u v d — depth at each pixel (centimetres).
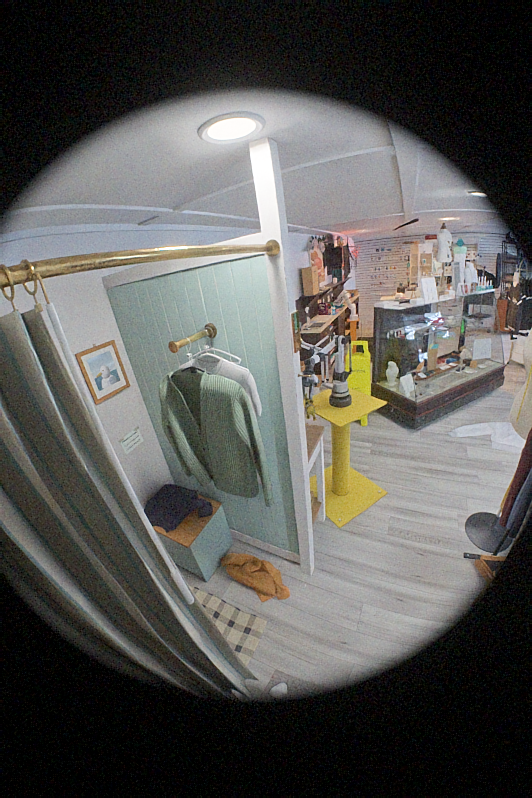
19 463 29.5
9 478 33.3
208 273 108.3
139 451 174.8
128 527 53.3
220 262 103.5
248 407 104.5
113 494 50.4
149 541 56.2
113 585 40.3
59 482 41.7
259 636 137.8
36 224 101.4
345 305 528.5
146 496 182.4
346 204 198.8
